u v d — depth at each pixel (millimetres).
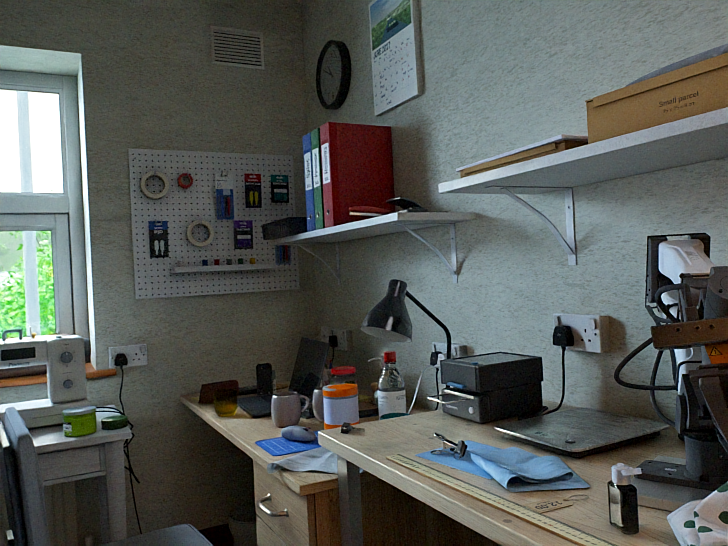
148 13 2658
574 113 1506
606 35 1413
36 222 2722
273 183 2801
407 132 2182
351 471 1357
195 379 2701
